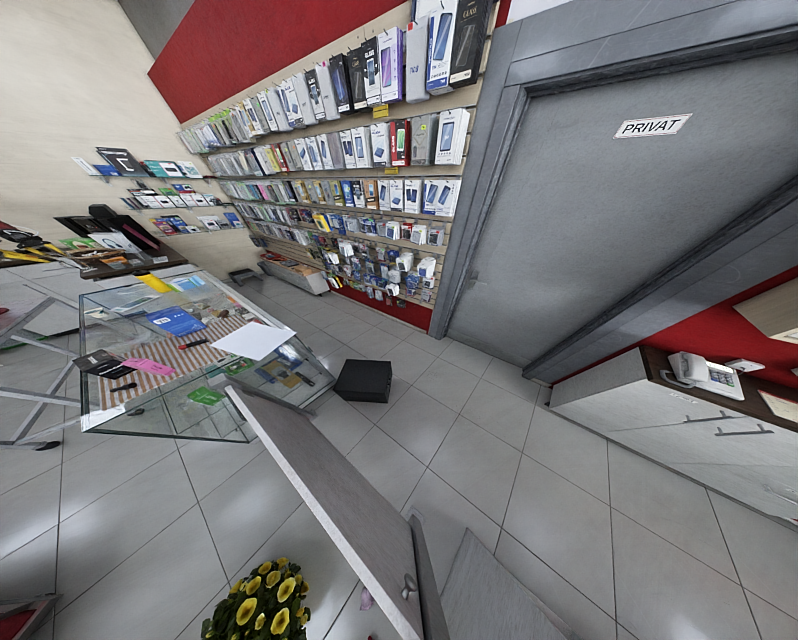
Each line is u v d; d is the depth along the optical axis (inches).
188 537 34.89
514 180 34.39
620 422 41.79
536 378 61.82
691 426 33.18
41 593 29.06
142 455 45.28
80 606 29.09
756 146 20.91
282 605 24.89
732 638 27.63
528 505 38.93
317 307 100.74
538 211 35.44
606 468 44.27
